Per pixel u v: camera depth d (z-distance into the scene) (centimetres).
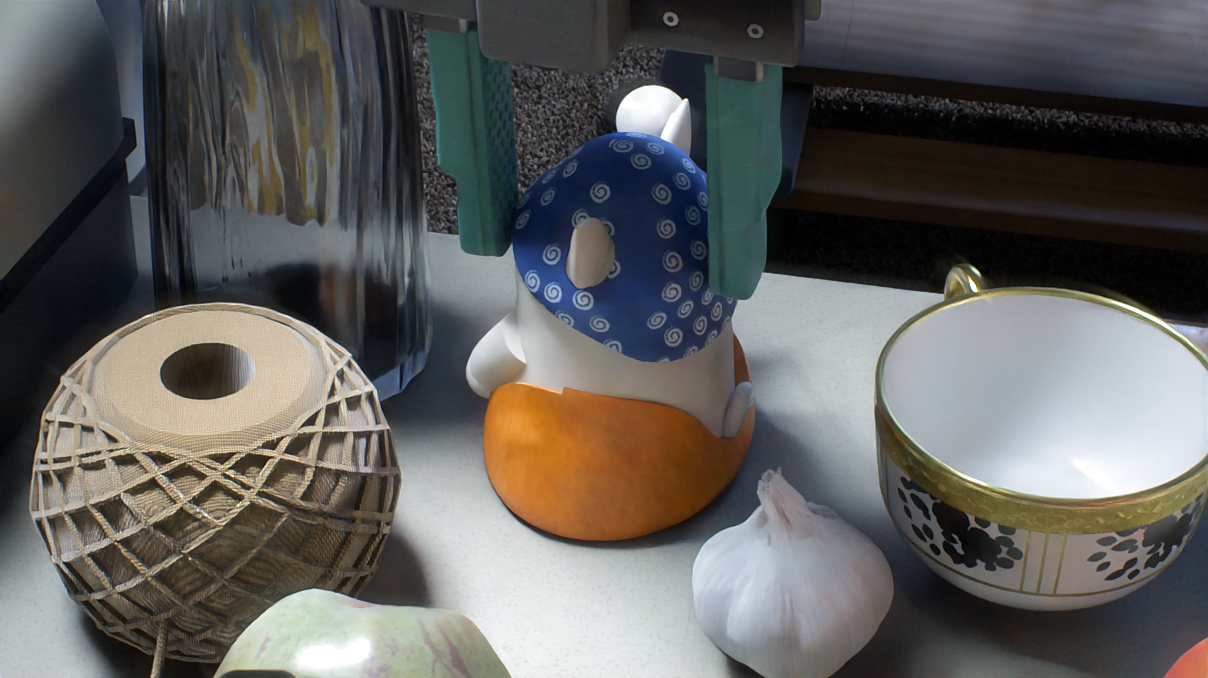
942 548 70.1
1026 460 76.2
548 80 237.2
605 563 73.7
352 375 69.4
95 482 66.6
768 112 67.4
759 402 79.6
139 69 216.8
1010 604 70.6
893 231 218.8
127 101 215.1
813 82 207.0
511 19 63.0
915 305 83.7
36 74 74.3
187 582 66.6
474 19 66.1
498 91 70.1
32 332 76.6
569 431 72.6
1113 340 74.7
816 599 67.6
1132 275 214.7
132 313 82.4
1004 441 76.3
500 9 62.9
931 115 233.7
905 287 212.8
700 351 72.9
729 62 65.6
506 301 83.3
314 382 68.3
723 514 75.5
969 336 75.0
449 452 77.4
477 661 61.7
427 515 75.1
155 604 67.2
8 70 73.4
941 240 217.8
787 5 63.0
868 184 203.5
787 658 67.9
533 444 73.3
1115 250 217.4
